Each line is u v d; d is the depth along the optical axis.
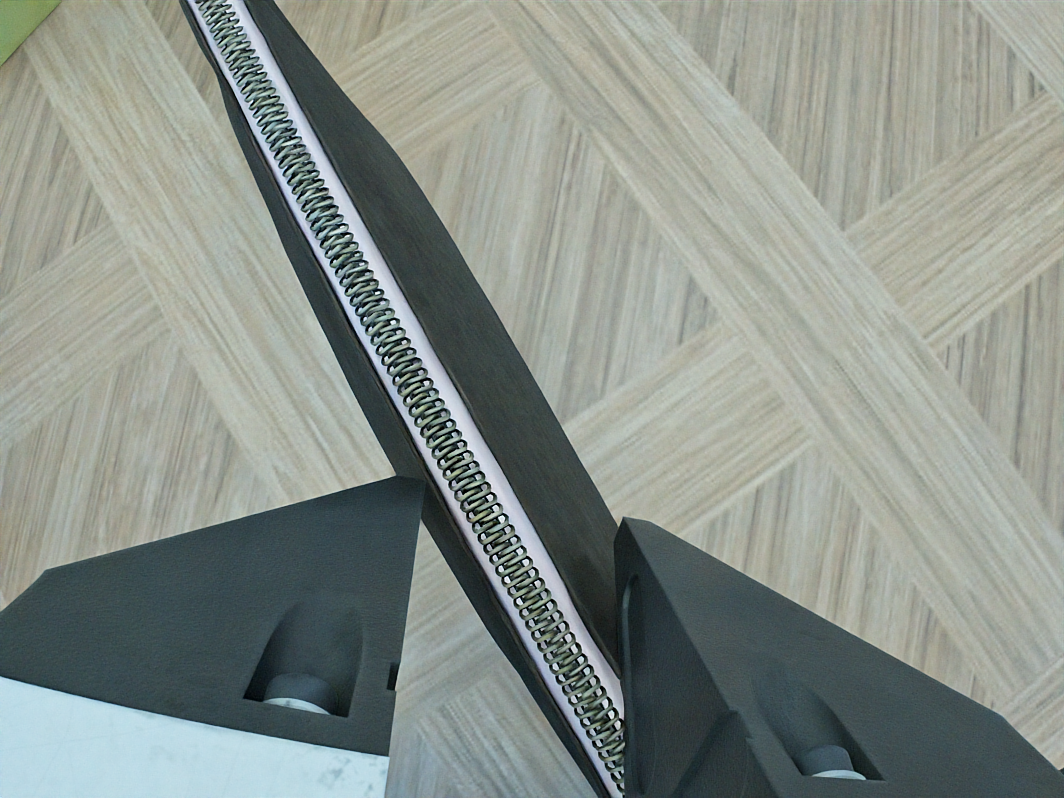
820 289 0.210
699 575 0.102
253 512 0.207
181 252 0.220
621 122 0.220
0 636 0.055
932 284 0.209
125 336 0.217
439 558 0.203
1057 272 0.208
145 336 0.217
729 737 0.070
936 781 0.063
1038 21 0.220
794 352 0.207
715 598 0.095
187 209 0.222
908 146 0.215
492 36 0.226
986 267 0.209
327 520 0.094
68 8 0.236
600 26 0.225
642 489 0.204
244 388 0.213
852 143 0.216
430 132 0.222
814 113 0.218
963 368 0.205
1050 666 0.191
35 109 0.231
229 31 0.114
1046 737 0.188
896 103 0.218
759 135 0.218
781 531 0.200
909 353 0.206
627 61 0.223
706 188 0.216
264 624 0.067
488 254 0.216
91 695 0.052
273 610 0.070
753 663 0.080
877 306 0.208
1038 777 0.066
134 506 0.209
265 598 0.072
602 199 0.217
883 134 0.216
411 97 0.224
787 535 0.200
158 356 0.215
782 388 0.206
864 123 0.217
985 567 0.196
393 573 0.084
